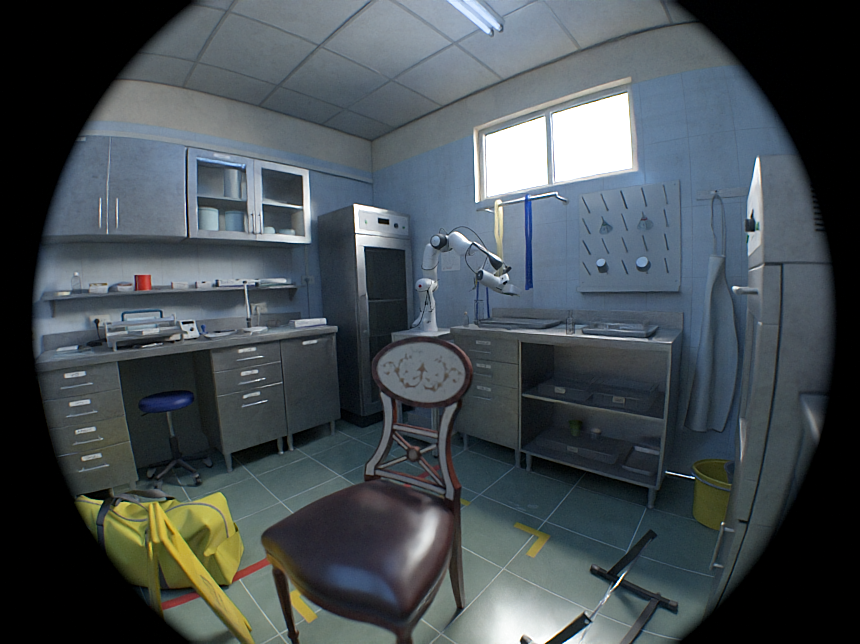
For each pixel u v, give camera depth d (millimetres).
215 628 1026
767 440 790
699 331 1850
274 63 2124
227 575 1247
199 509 1261
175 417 2356
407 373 1248
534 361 2198
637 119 1936
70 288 1840
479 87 2584
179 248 2337
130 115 1994
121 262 2068
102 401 1615
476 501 1869
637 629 982
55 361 1414
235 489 1986
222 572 1235
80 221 1632
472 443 2591
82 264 1888
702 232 1790
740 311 1703
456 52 2141
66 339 1820
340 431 2879
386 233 2952
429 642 1043
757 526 793
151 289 2122
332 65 2217
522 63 2261
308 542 864
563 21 1811
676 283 1899
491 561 1419
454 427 2558
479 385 2284
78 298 1882
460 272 2947
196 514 1235
